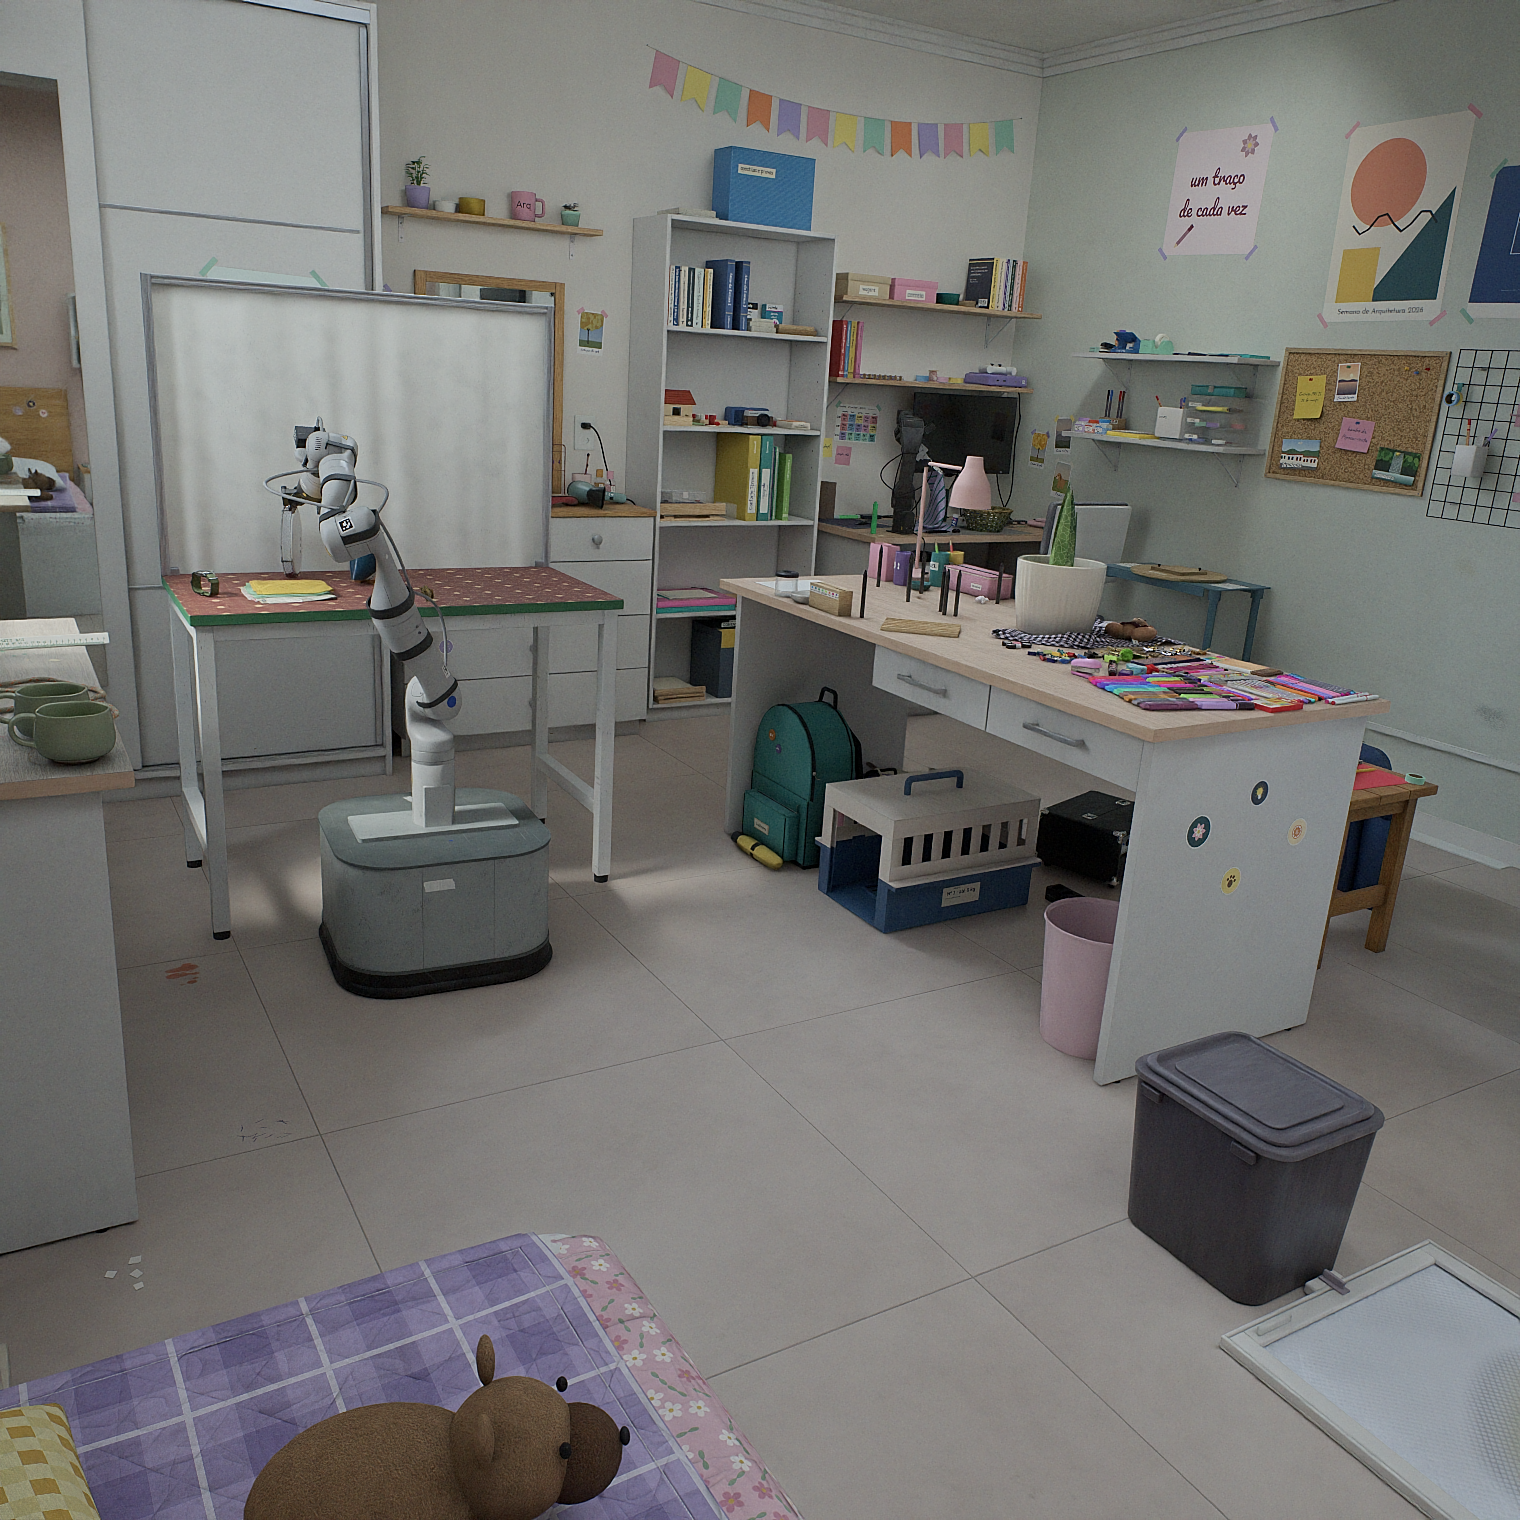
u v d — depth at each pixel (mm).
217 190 3485
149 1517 955
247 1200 2074
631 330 4726
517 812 3013
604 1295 1230
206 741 2818
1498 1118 2547
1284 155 4415
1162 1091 2039
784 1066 2572
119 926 2990
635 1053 2585
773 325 4757
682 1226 2078
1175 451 4934
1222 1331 1921
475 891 2748
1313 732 2591
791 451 5139
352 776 4101
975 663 2747
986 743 4944
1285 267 4453
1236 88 4553
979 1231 2111
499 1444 884
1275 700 2535
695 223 4525
